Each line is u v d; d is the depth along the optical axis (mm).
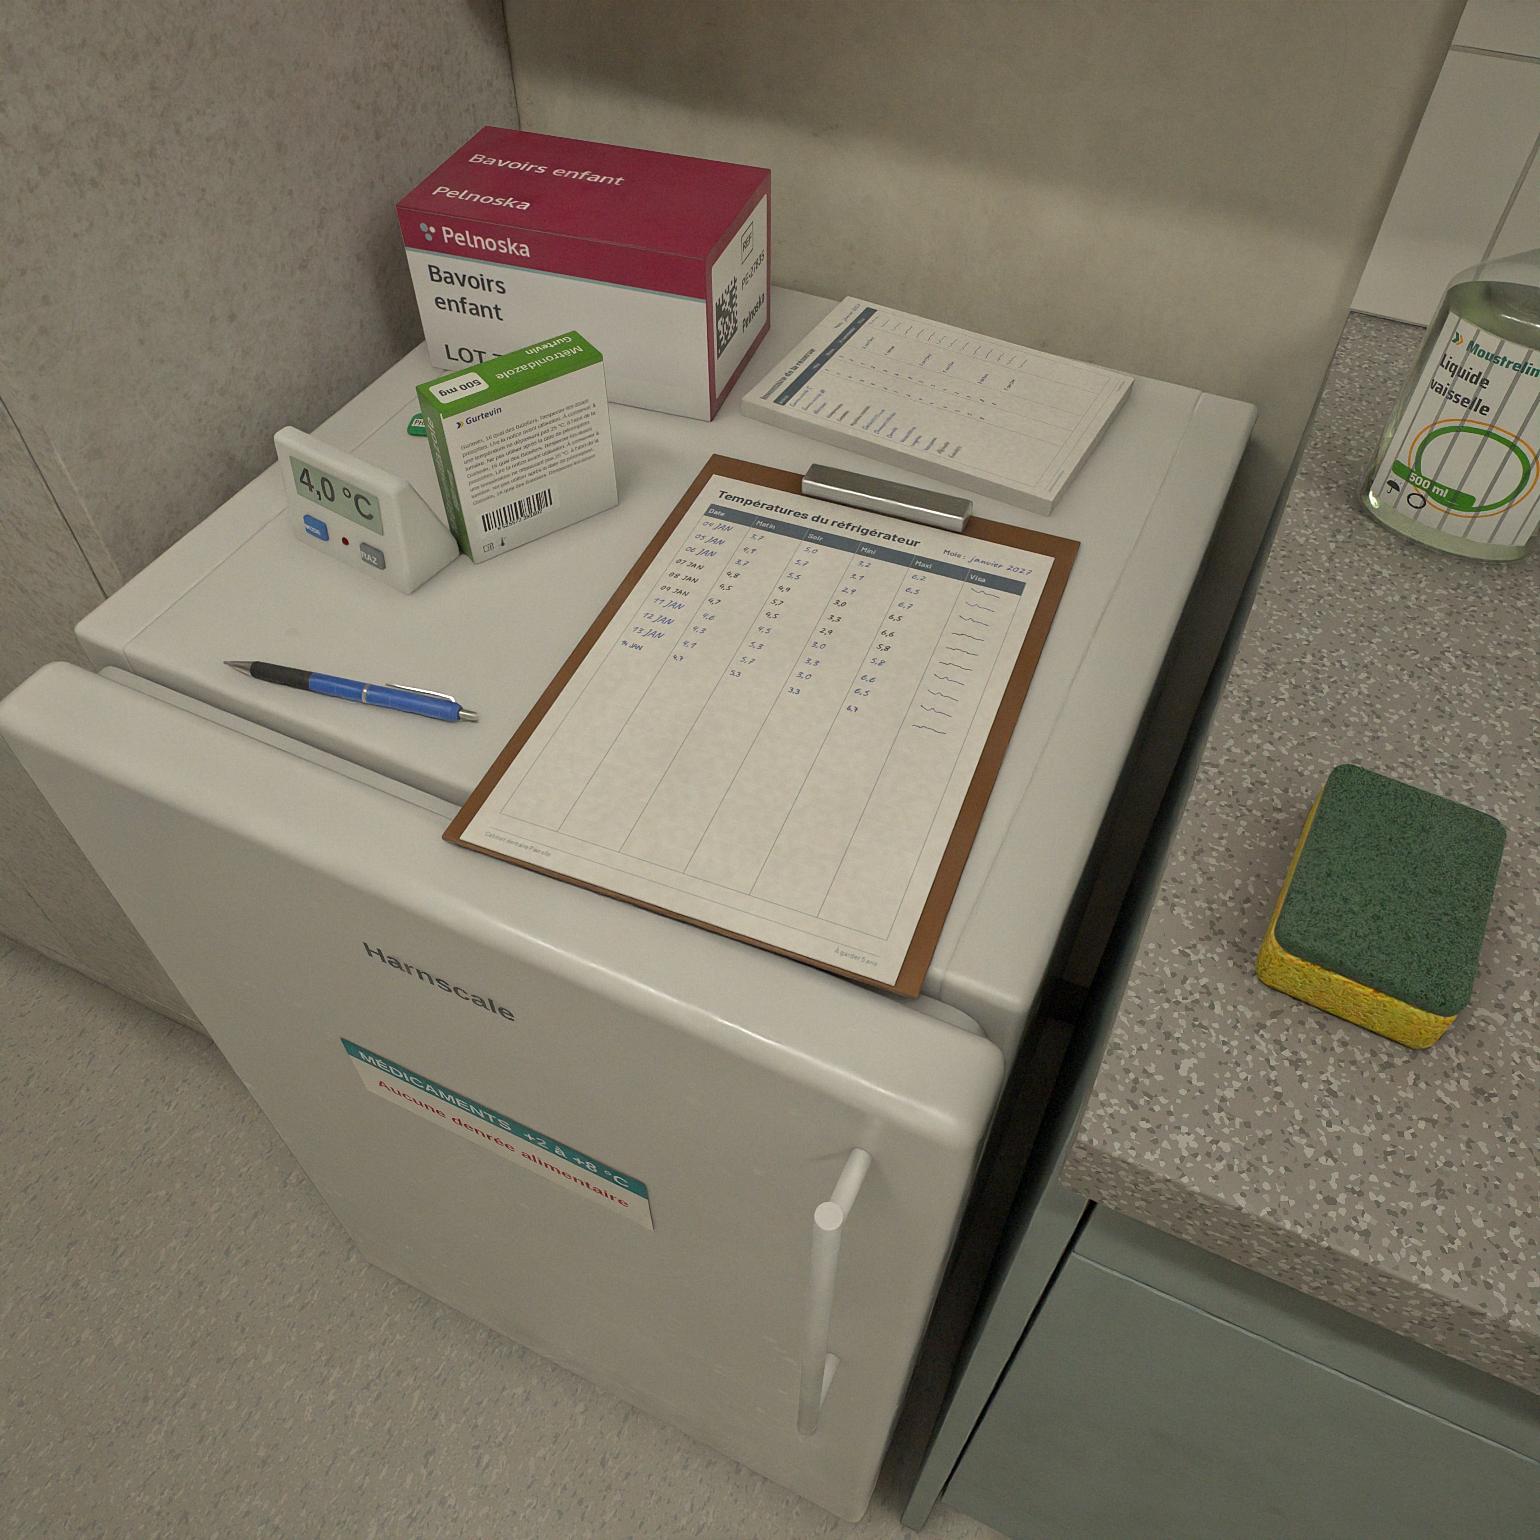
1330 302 781
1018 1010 525
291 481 689
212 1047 1443
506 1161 780
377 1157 920
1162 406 810
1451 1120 427
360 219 826
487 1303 1118
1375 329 759
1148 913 505
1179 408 809
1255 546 924
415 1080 743
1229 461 771
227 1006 813
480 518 686
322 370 840
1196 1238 433
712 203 756
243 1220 1313
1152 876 625
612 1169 697
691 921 546
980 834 582
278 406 814
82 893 1236
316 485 676
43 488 709
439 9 828
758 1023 521
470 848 573
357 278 841
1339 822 470
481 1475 1159
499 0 878
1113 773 607
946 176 832
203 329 738
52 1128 1378
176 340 723
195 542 717
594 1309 954
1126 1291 583
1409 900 447
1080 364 820
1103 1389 683
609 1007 546
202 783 605
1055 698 639
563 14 871
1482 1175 414
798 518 727
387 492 645
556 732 617
